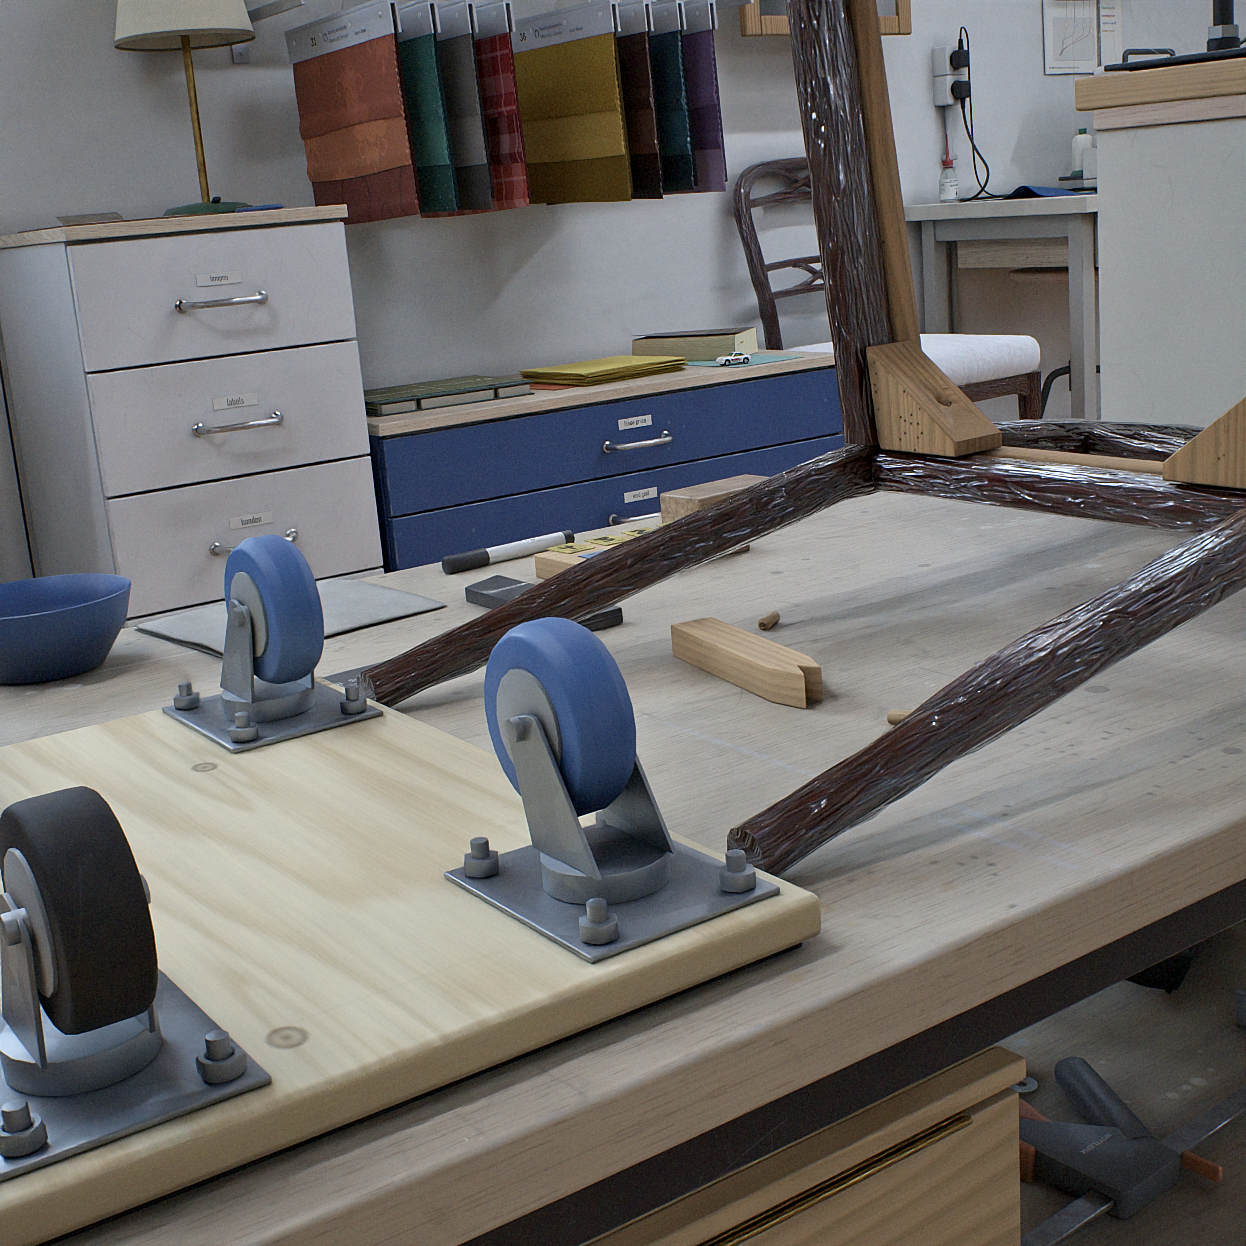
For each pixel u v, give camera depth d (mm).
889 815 718
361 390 2663
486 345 3301
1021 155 4069
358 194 2816
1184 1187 1101
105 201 2830
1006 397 4173
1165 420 1583
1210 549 786
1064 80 4114
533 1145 498
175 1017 531
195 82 2885
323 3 2994
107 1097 483
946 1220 851
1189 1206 1080
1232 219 1477
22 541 2843
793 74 3629
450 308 3242
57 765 811
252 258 2523
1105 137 1571
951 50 3821
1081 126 4175
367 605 1161
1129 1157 1101
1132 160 1552
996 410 4159
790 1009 554
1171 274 1543
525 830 677
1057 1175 1106
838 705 875
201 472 2532
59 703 1001
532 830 617
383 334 3169
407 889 626
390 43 2594
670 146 2982
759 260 3557
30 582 1126
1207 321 1521
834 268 1073
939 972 590
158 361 2466
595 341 3446
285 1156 489
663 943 563
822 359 3200
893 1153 819
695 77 2990
